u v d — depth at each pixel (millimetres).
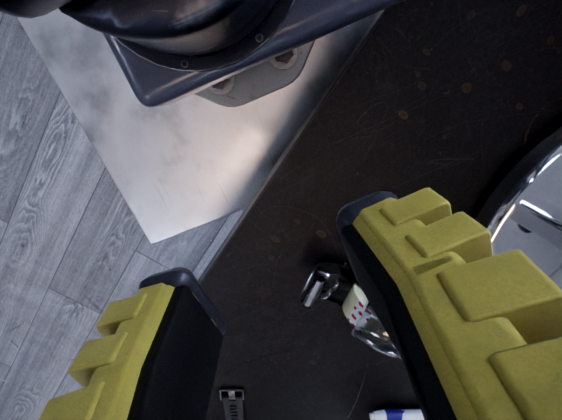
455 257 51
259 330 319
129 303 74
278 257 291
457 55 233
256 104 363
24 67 924
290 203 273
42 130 984
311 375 338
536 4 221
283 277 298
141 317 69
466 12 223
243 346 326
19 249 1126
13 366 1311
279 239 285
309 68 349
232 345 326
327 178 266
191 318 74
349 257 77
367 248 62
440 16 225
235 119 369
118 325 71
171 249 1117
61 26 338
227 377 340
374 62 235
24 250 1127
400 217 62
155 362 59
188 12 109
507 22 225
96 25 110
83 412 53
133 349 62
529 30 227
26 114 969
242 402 348
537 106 244
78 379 64
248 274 297
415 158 259
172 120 370
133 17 109
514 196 239
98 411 53
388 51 233
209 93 316
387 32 229
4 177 1037
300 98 360
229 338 323
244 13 129
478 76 237
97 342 67
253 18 146
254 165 386
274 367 335
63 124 977
